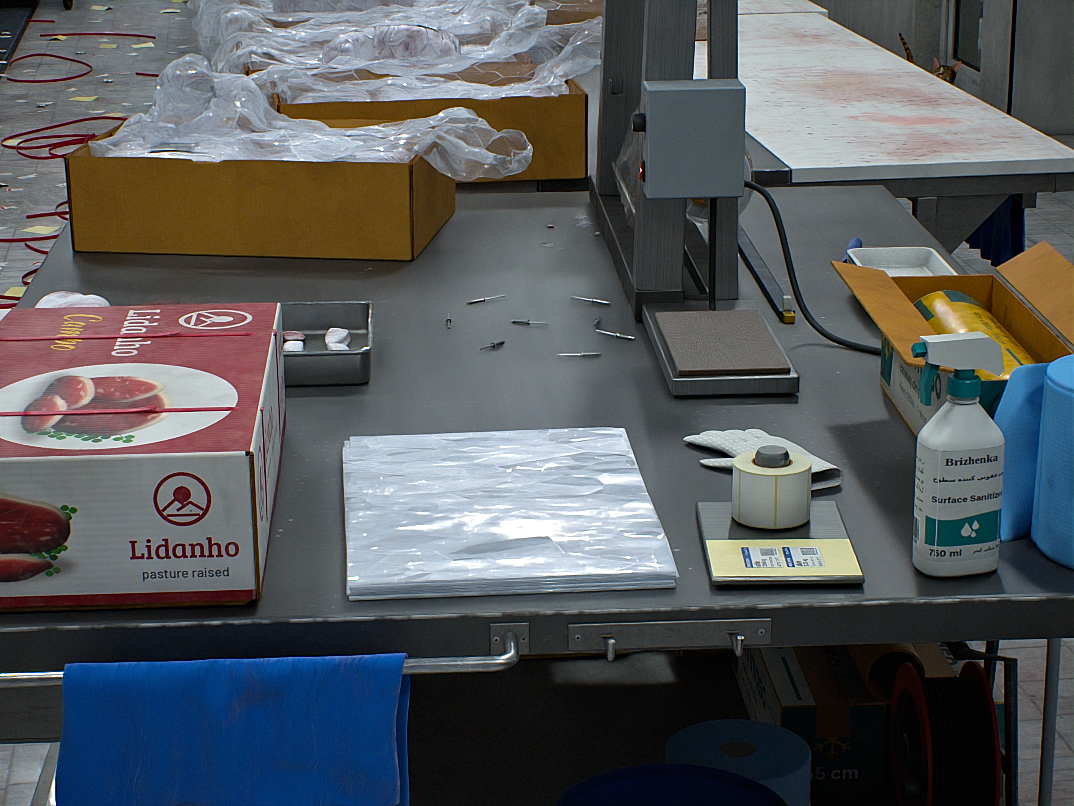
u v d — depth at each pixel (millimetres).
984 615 2430
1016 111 9319
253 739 2340
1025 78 9284
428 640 2403
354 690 2332
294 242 3864
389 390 3148
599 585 2448
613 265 3808
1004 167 4608
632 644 2413
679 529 2623
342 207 3834
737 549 2524
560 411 3050
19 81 10834
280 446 2820
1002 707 3323
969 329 2918
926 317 3030
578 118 4430
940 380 2792
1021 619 2434
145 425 2447
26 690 2571
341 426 2997
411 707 3678
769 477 2558
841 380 3174
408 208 3818
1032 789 3874
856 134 4879
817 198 4284
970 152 4682
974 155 4653
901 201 8217
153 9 13214
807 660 3466
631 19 4003
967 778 3082
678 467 2830
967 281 3114
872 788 3359
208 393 2555
